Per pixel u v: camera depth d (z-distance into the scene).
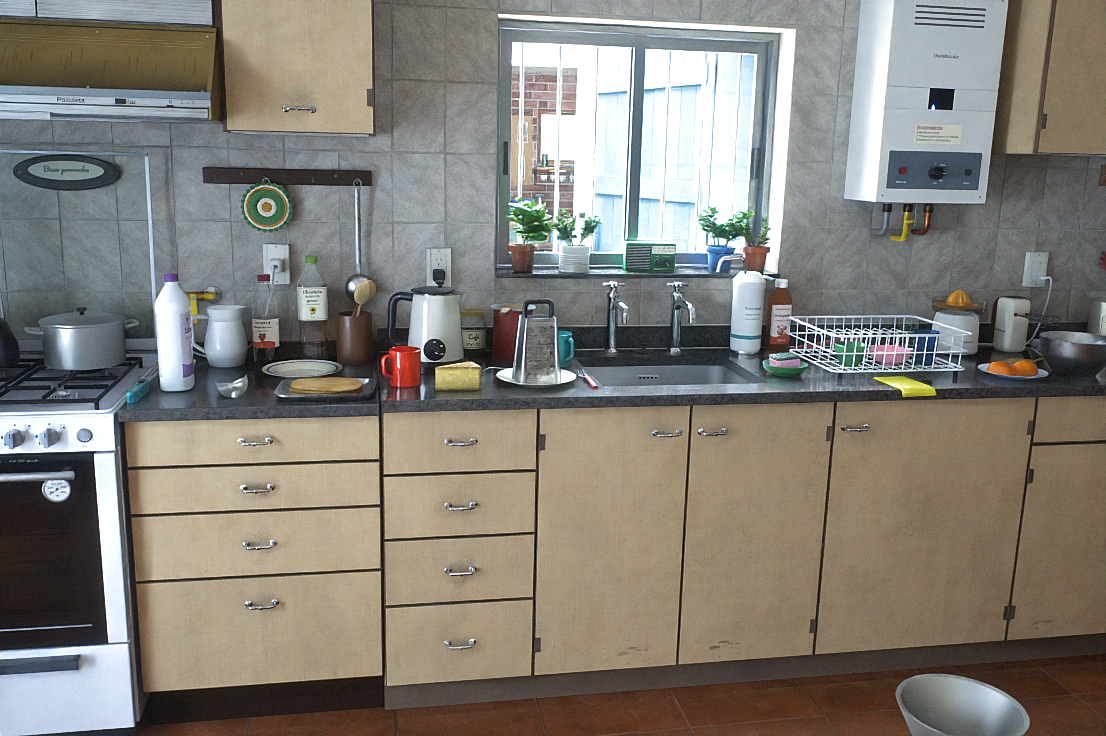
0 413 2.218
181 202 2.744
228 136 2.731
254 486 2.377
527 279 2.968
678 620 2.667
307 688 2.598
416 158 2.834
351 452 2.403
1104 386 2.715
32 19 2.304
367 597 2.490
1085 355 2.751
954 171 2.928
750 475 2.613
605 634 2.635
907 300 3.213
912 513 2.729
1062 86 2.816
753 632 2.717
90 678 2.360
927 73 2.850
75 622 2.323
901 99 2.853
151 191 2.723
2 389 2.444
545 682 2.705
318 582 2.458
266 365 2.656
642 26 2.986
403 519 2.463
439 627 2.543
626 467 2.543
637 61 3.010
